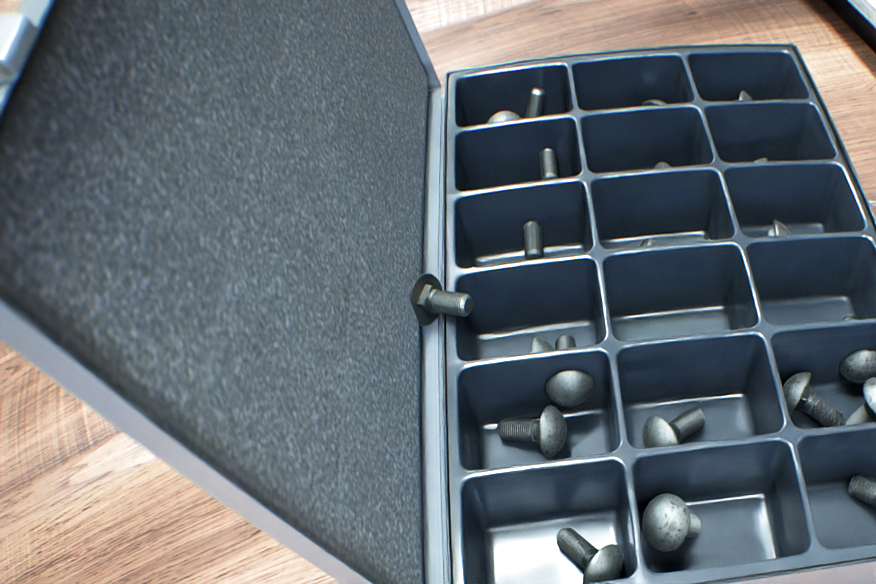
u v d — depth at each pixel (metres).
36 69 0.152
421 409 0.453
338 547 0.308
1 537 0.490
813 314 0.521
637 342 0.445
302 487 0.284
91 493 0.499
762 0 0.683
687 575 0.391
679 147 0.561
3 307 0.134
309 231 0.316
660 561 0.459
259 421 0.258
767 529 0.463
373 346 0.377
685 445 0.418
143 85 0.195
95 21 0.173
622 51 0.554
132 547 0.480
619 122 0.534
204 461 0.211
